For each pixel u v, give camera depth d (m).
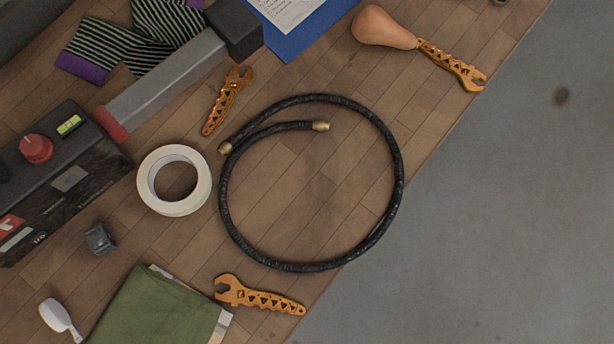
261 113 0.847
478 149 1.813
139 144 0.839
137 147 0.837
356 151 0.847
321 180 0.831
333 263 0.780
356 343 1.617
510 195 1.769
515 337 1.637
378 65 0.893
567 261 1.711
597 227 1.746
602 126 1.852
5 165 0.669
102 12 0.906
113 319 0.744
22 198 0.658
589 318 1.660
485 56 0.904
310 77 0.882
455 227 1.731
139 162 0.830
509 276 1.691
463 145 1.815
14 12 0.814
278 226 0.808
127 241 0.794
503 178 1.785
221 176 0.815
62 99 0.857
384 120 0.864
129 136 0.771
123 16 0.905
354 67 0.890
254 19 0.770
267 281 0.784
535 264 1.704
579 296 1.679
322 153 0.844
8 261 0.754
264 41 0.823
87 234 0.757
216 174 0.829
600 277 1.699
